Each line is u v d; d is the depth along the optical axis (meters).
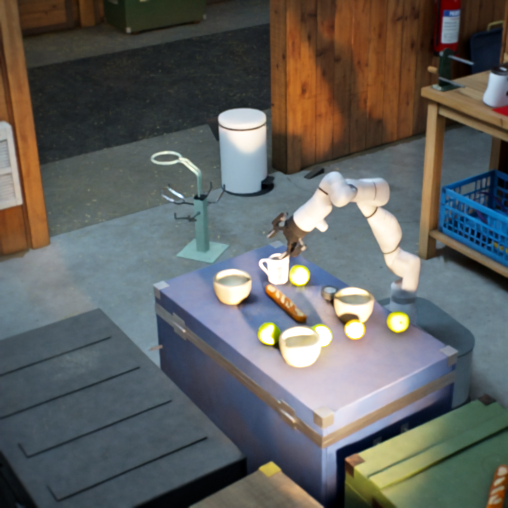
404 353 2.960
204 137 6.190
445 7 5.739
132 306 4.363
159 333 3.400
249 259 3.486
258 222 5.116
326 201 2.946
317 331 2.959
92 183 5.553
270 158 5.887
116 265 4.698
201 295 3.262
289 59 5.341
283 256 3.069
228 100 6.815
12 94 4.458
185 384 3.349
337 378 2.844
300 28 5.305
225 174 5.399
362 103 5.820
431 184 4.561
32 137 4.599
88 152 5.963
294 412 2.793
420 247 4.758
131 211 5.229
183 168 5.748
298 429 2.804
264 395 2.910
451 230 4.676
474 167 5.775
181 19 8.490
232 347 2.990
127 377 2.879
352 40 5.587
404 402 2.892
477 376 3.896
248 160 5.313
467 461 2.670
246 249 4.848
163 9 8.347
